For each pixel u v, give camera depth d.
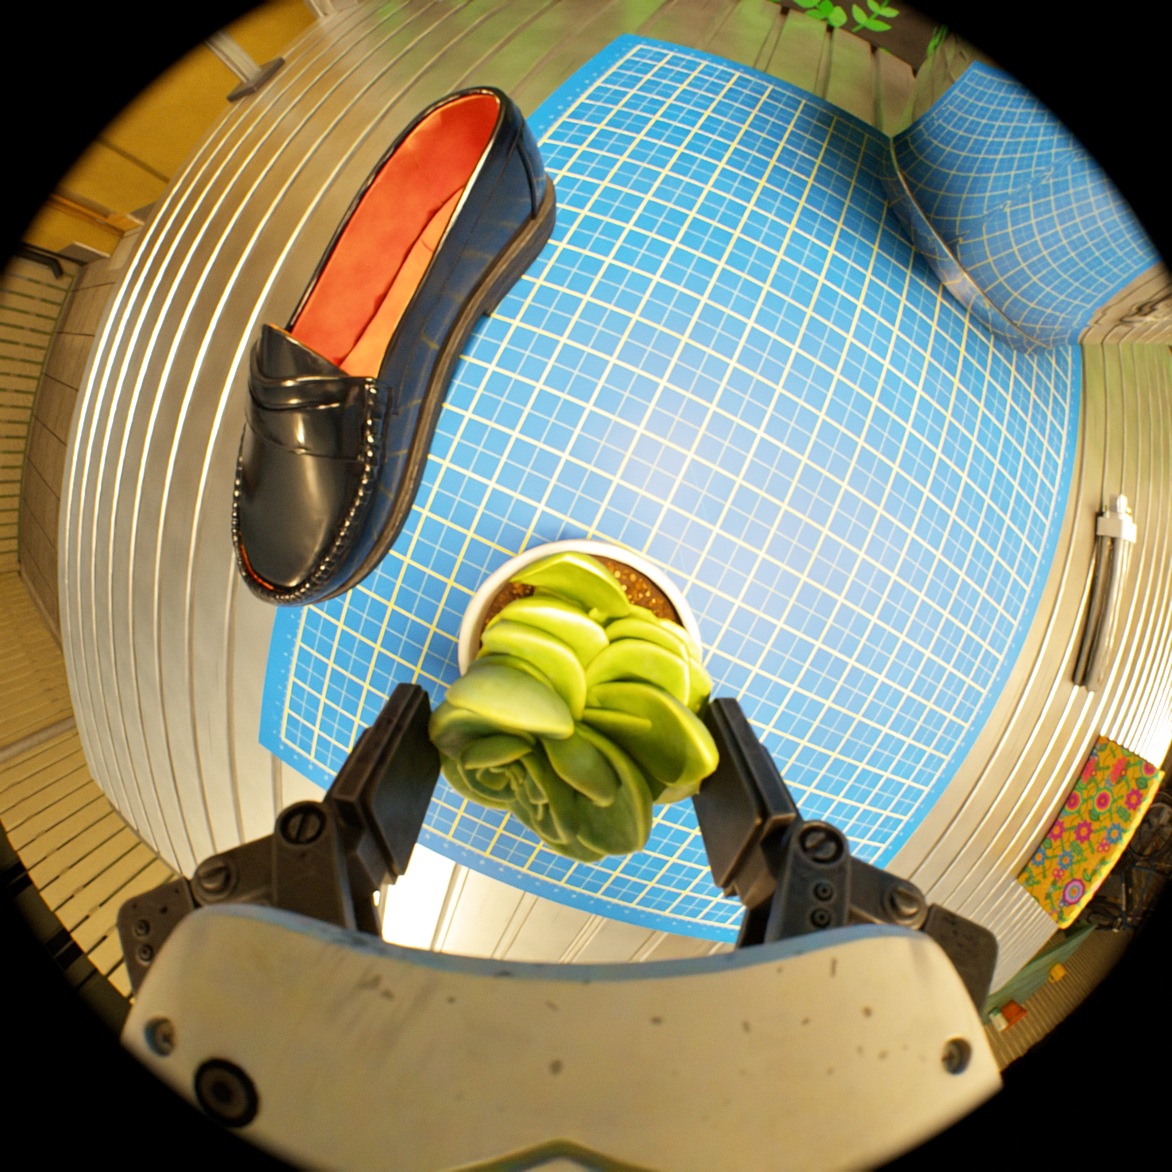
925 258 0.148
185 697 0.220
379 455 0.144
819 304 0.162
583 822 0.090
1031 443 0.161
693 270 0.164
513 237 0.142
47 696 0.967
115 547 0.208
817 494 0.177
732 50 0.128
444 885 0.225
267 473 0.138
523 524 0.186
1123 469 0.153
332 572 0.164
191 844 0.260
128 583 0.211
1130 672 0.175
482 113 0.096
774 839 0.064
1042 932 0.242
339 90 0.143
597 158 0.155
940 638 0.183
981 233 0.098
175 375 0.185
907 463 0.171
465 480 0.184
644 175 0.156
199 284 0.175
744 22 0.116
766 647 0.188
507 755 0.079
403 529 0.189
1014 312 0.122
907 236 0.148
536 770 0.081
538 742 0.091
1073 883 0.135
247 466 0.143
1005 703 0.188
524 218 0.137
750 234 0.159
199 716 0.221
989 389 0.159
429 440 0.177
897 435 0.169
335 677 0.203
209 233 0.167
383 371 0.130
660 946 0.226
